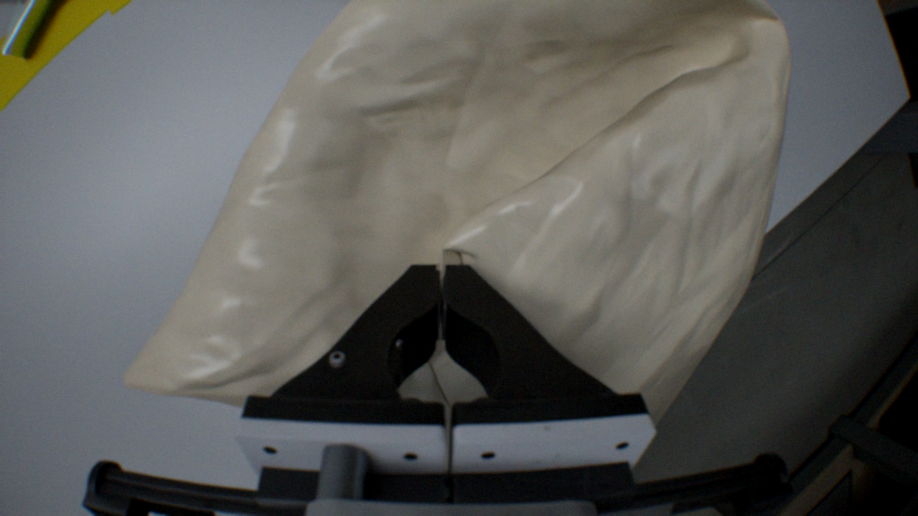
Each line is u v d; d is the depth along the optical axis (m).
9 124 0.139
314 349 0.133
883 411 1.159
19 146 0.142
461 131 0.160
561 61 0.159
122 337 0.164
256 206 0.124
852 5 0.207
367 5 0.121
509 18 0.133
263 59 0.160
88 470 0.168
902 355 1.318
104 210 0.156
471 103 0.156
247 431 0.079
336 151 0.134
